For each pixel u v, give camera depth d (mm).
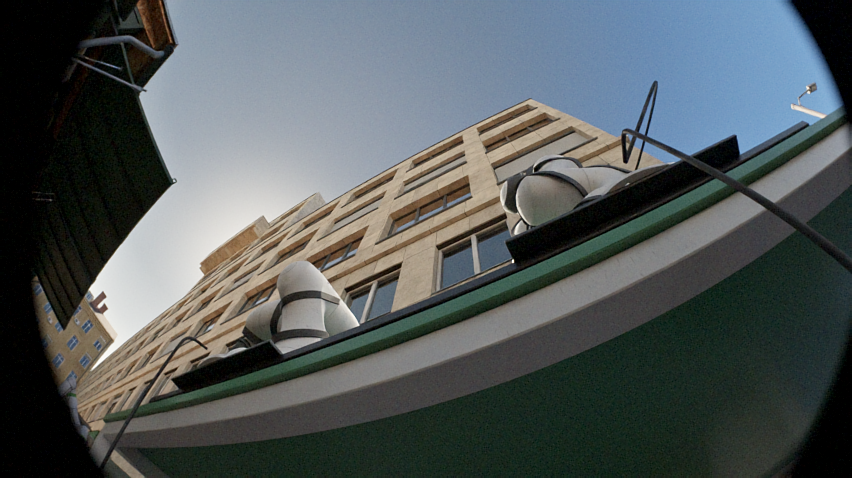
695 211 283
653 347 350
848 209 271
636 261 279
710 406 409
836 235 288
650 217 300
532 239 367
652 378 371
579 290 288
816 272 312
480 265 5901
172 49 1543
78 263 1830
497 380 302
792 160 250
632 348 349
